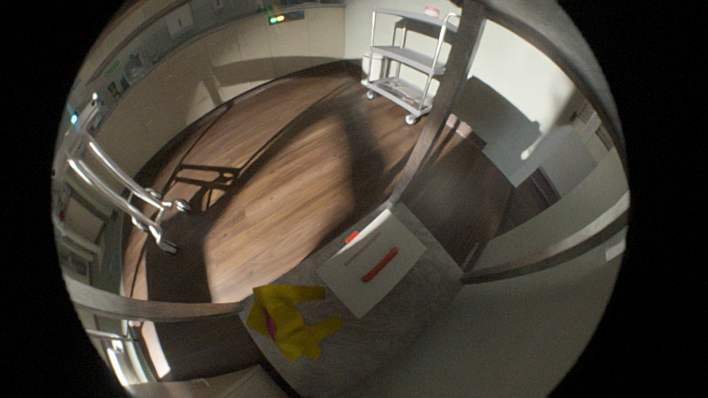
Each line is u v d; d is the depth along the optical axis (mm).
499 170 969
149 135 824
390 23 949
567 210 161
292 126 1147
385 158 983
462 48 144
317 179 907
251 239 735
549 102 332
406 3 679
